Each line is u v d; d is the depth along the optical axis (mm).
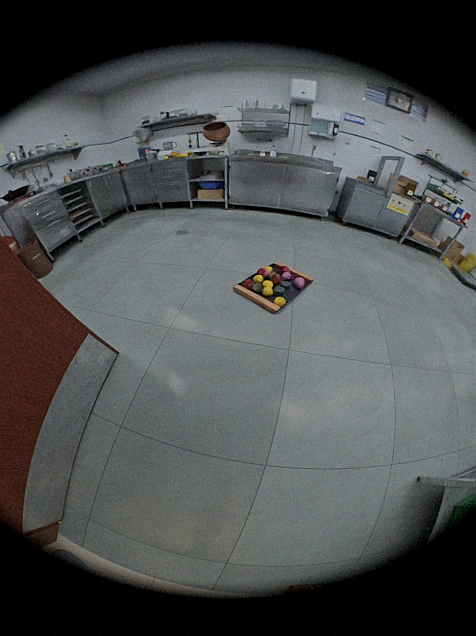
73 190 1461
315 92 609
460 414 497
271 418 648
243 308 1020
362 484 406
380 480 399
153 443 568
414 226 1882
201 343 876
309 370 781
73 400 522
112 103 866
